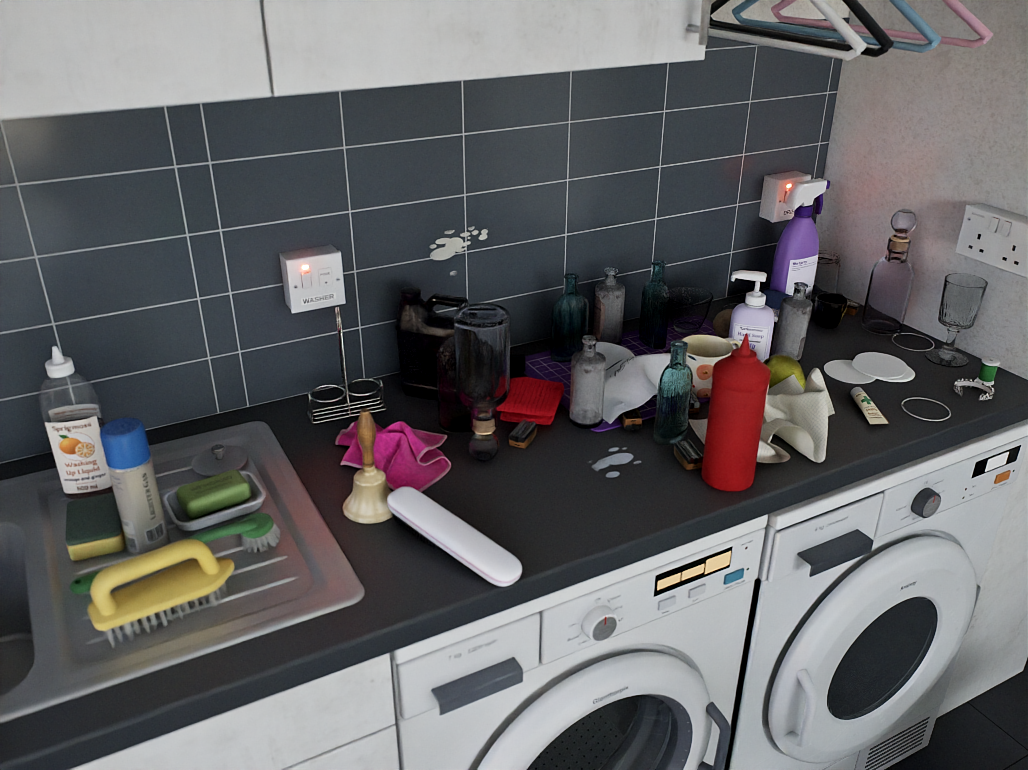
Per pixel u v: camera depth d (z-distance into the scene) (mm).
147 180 1327
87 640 1073
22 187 1253
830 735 1723
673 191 1805
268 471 1380
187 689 1003
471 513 1294
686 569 1371
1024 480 1768
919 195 1786
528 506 1310
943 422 1530
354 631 1084
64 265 1322
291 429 1495
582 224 1733
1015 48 1552
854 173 1914
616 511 1301
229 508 1294
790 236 1841
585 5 1184
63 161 1264
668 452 1441
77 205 1296
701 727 1507
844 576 1604
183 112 1312
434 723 1255
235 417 1528
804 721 1580
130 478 1146
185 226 1381
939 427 1515
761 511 1350
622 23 1221
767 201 1913
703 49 1301
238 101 1341
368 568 1186
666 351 1744
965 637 1942
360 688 1144
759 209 1938
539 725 1308
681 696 1441
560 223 1708
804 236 1840
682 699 1449
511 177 1616
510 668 1246
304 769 1157
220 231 1409
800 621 1597
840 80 1892
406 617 1106
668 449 1449
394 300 1607
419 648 1170
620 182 1734
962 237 1671
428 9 1088
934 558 1630
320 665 1060
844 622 1568
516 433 1451
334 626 1091
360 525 1267
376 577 1171
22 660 1294
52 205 1281
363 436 1236
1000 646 2052
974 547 1774
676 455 1424
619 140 1693
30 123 1226
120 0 932
